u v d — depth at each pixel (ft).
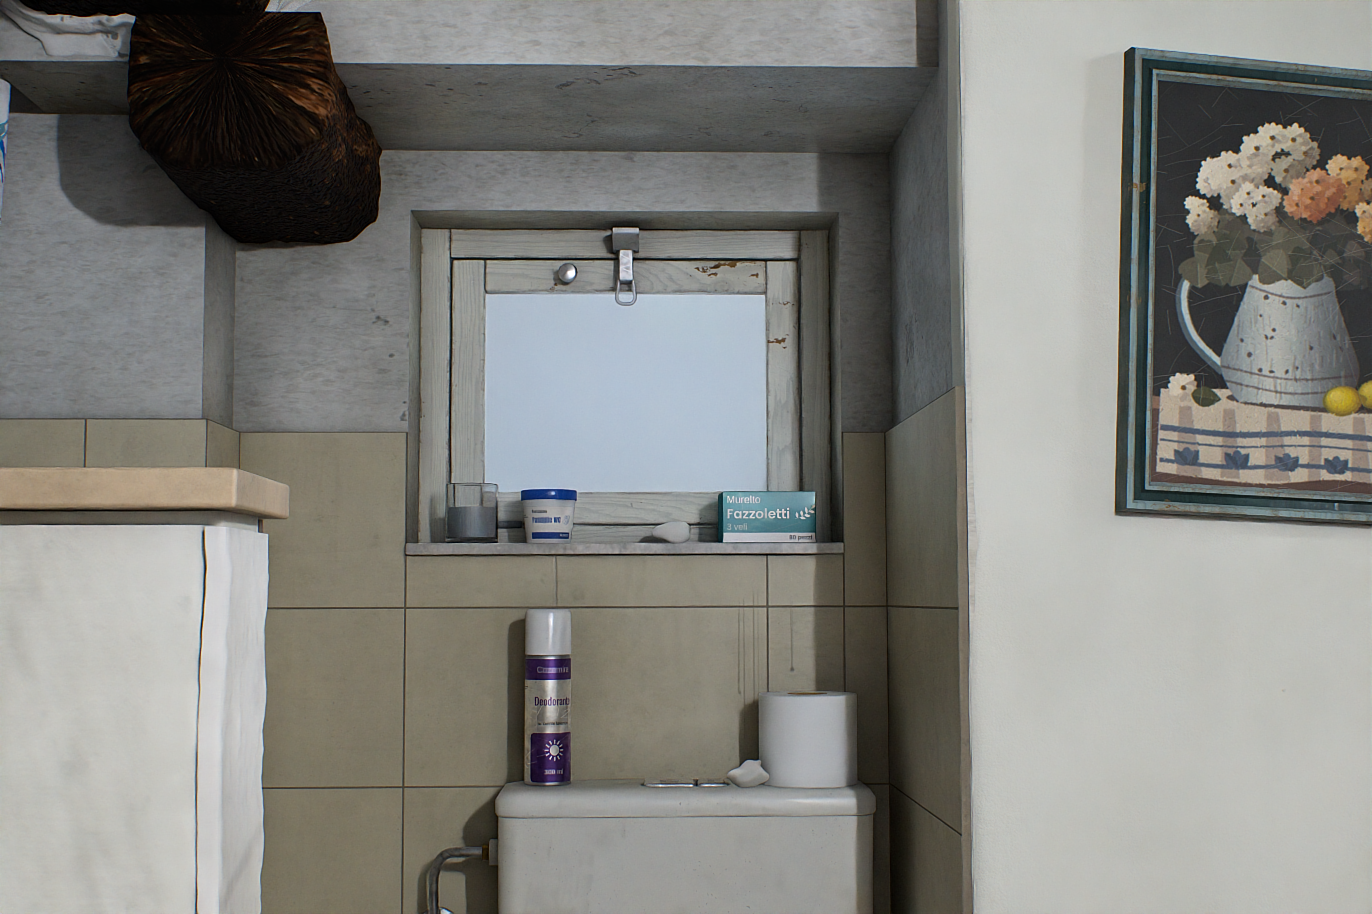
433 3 5.532
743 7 5.567
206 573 2.848
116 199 6.062
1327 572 5.254
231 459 6.319
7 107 5.549
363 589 6.413
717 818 5.952
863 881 5.961
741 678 6.435
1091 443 5.169
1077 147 5.237
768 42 5.560
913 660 5.881
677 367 6.942
